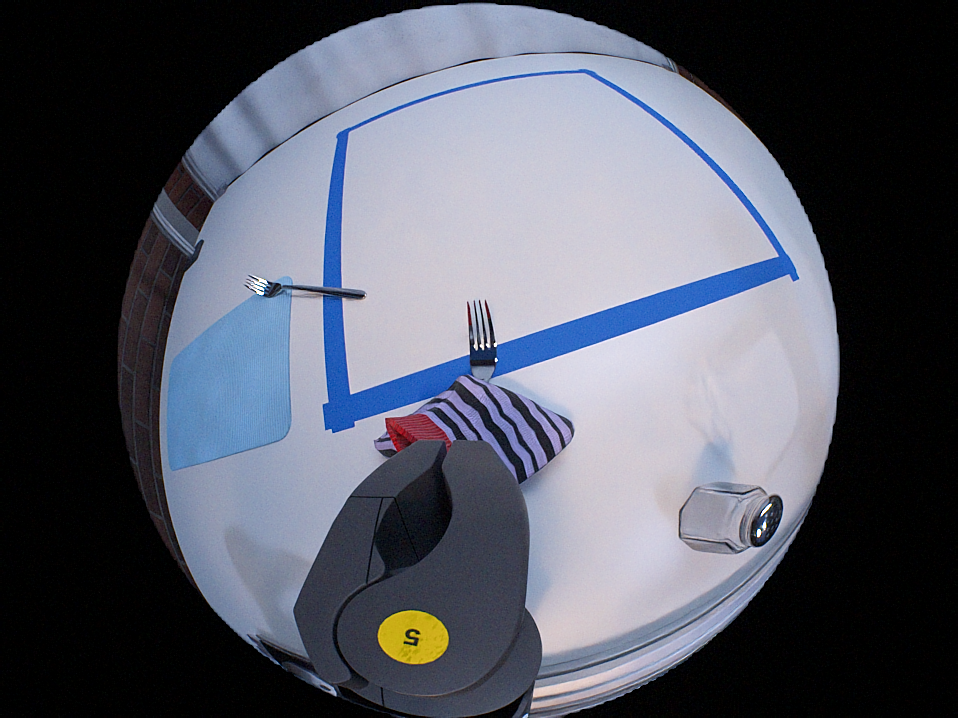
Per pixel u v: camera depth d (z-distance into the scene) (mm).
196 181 481
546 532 211
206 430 309
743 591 115
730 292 234
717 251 250
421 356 276
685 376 224
